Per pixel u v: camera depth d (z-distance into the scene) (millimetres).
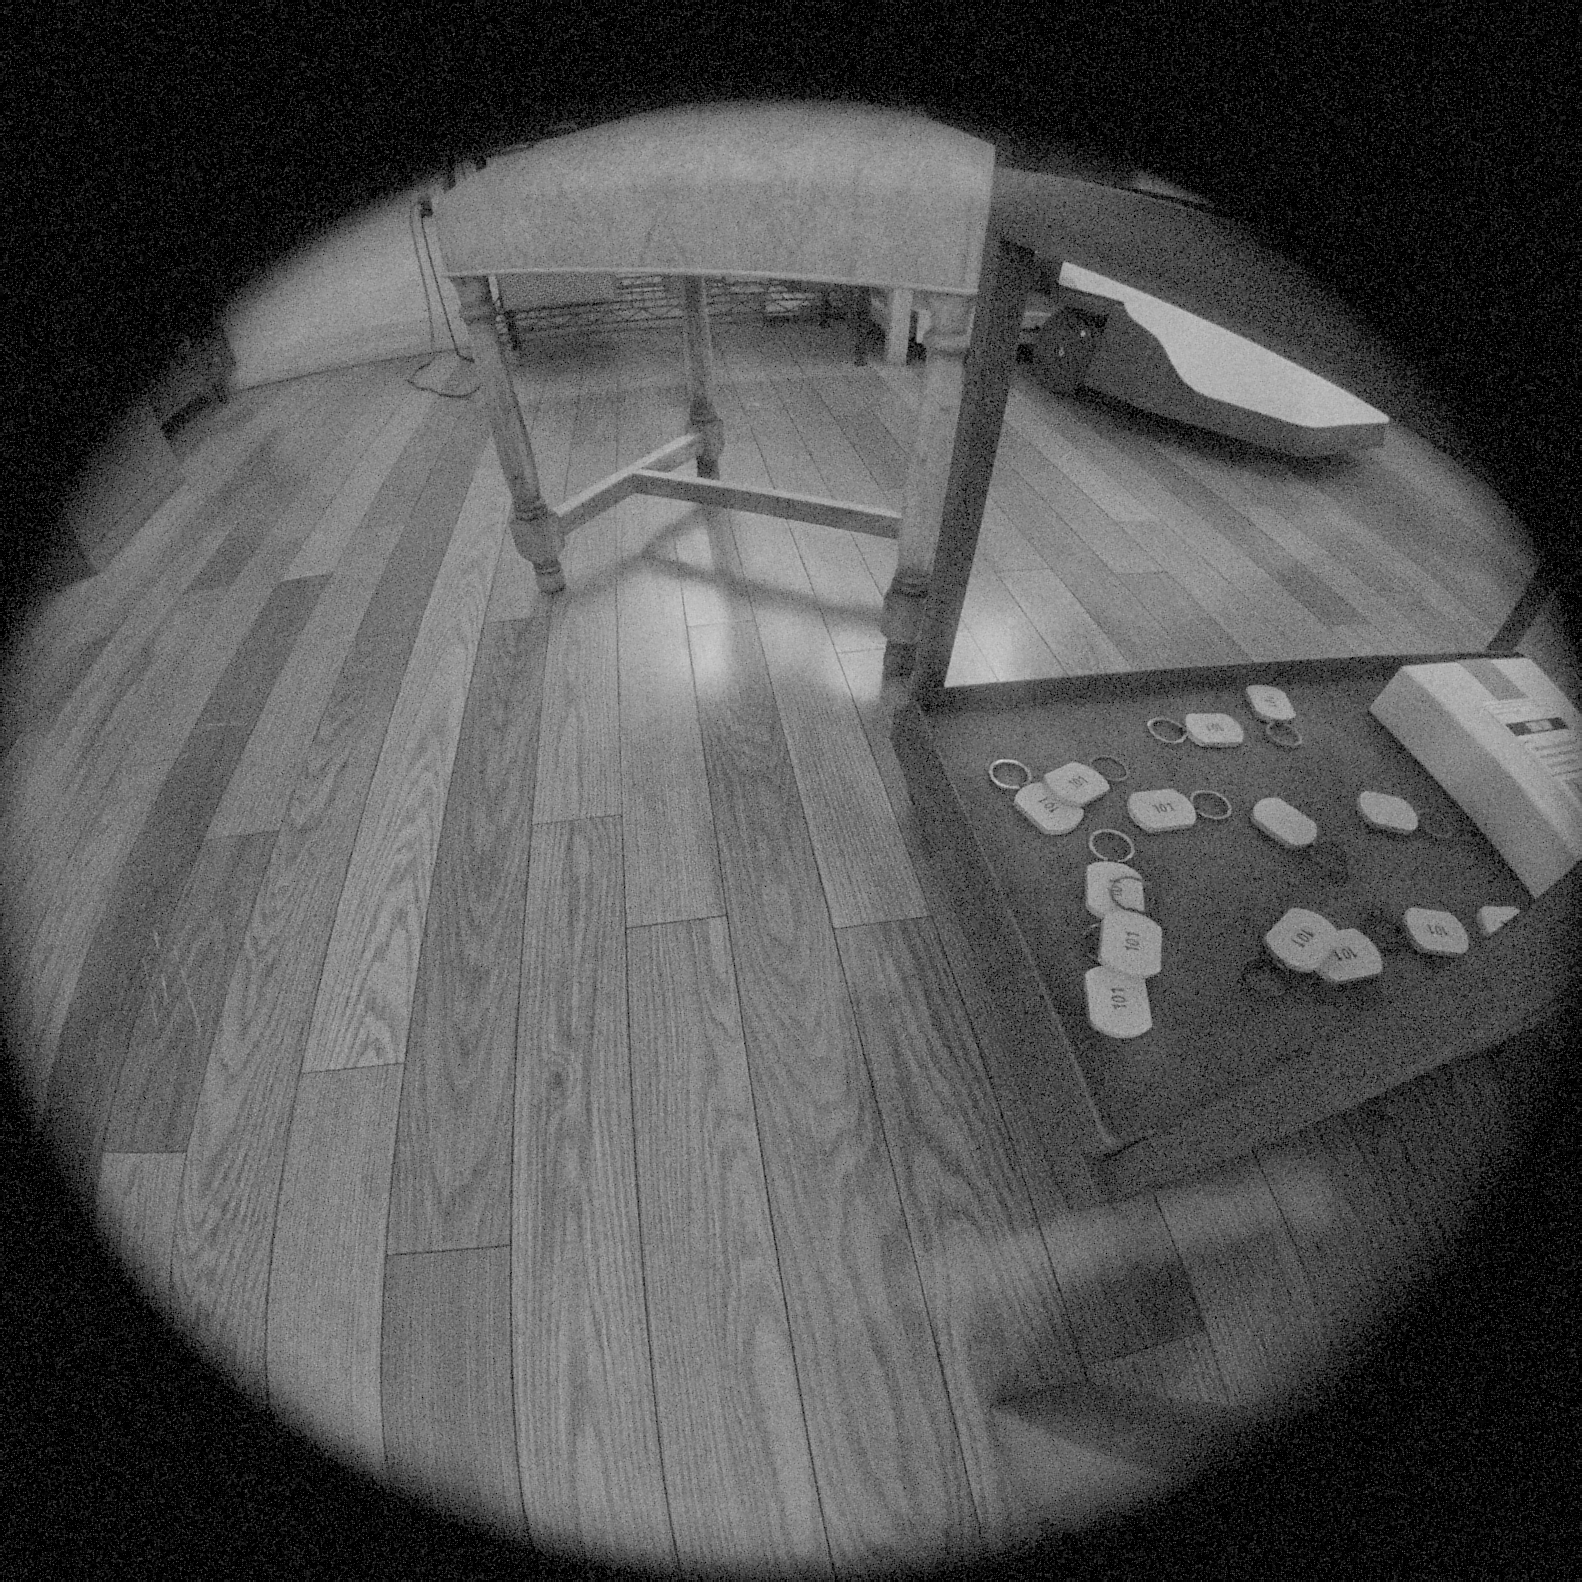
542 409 1364
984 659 797
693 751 702
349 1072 489
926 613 493
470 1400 359
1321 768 509
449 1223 425
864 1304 398
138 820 648
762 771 683
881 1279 408
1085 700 557
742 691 762
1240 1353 368
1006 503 1058
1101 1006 381
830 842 626
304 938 562
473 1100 478
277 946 556
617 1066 496
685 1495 331
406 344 1697
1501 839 450
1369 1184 428
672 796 663
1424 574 971
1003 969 420
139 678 804
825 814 647
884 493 1075
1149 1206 430
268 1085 480
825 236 457
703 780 676
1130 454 1209
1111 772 505
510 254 543
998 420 369
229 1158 444
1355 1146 446
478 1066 494
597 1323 391
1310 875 444
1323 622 864
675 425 1277
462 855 618
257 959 548
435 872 606
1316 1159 443
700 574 917
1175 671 551
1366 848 459
